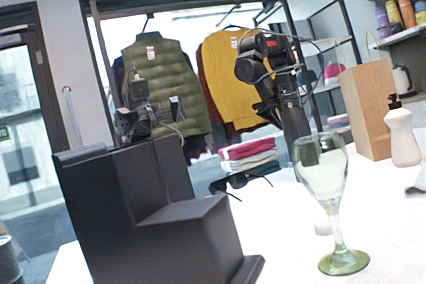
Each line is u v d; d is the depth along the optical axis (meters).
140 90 0.761
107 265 0.420
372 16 2.388
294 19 2.572
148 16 1.756
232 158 2.225
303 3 2.200
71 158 0.440
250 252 0.497
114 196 0.393
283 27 2.990
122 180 0.389
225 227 0.399
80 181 0.413
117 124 0.693
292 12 2.360
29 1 2.099
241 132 2.222
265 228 0.588
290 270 0.403
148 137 0.919
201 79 2.155
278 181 0.956
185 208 0.409
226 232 0.398
